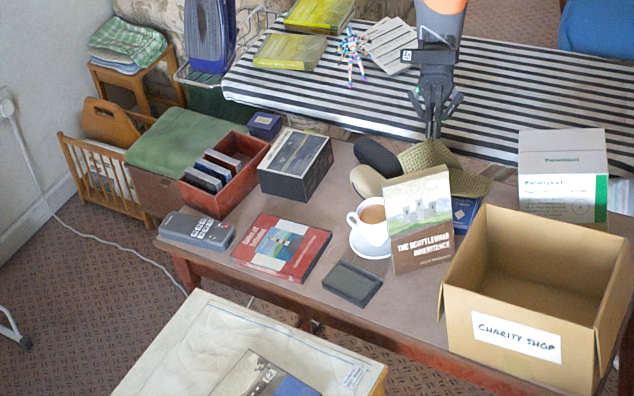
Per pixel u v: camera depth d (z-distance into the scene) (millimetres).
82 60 3389
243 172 2015
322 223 1930
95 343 2845
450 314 1556
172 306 2904
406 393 2483
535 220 1608
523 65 2120
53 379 2765
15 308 3035
